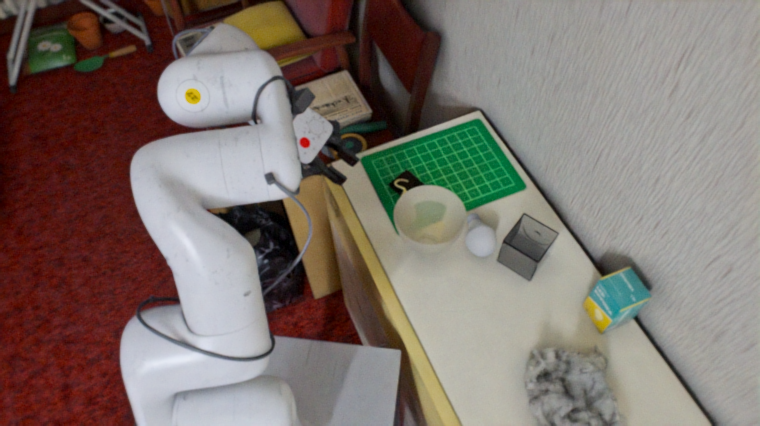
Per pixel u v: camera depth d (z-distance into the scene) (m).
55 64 2.597
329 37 1.821
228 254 0.563
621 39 0.827
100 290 1.977
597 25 0.865
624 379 0.965
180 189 0.564
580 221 1.114
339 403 0.938
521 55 1.099
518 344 1.005
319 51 1.925
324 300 1.933
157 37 2.725
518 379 0.970
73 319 1.919
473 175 1.211
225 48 0.787
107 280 1.999
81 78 2.581
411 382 1.104
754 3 0.615
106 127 2.407
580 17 0.895
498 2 1.108
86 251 2.068
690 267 0.863
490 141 1.263
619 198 0.969
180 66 0.635
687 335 0.928
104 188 2.226
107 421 1.728
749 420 0.860
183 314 0.607
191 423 0.623
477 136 1.272
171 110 0.641
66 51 2.618
